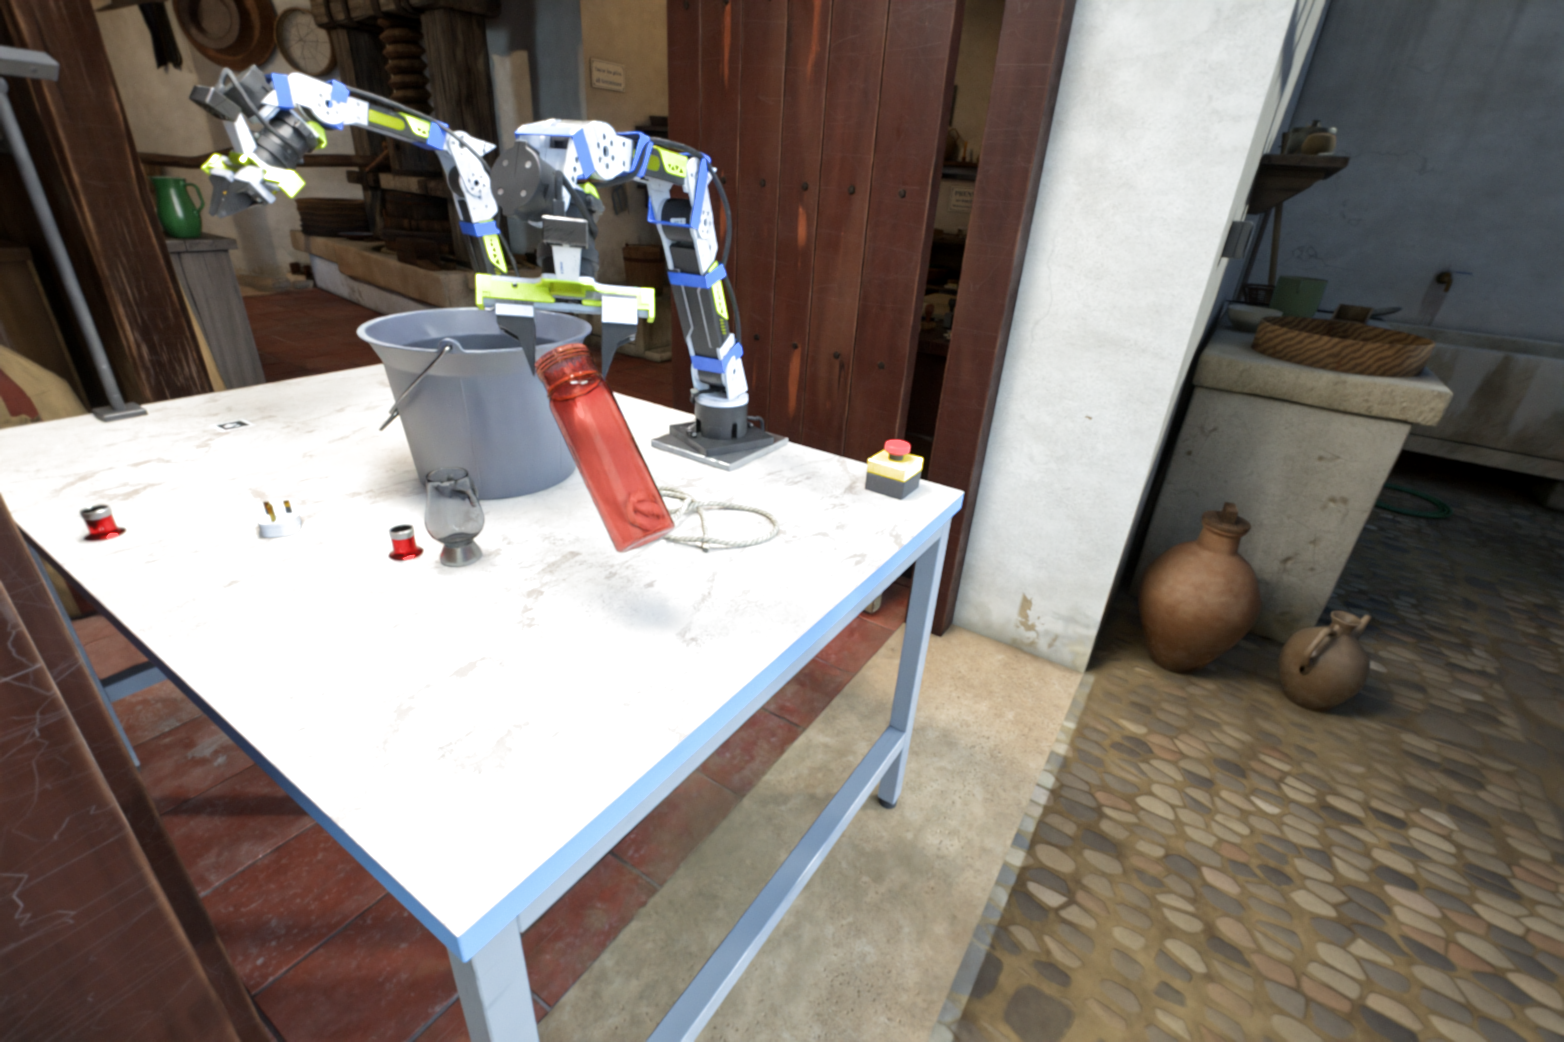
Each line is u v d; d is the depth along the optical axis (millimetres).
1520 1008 1157
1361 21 3444
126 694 1356
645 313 790
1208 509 2062
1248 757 1646
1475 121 3353
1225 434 1970
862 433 1881
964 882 1305
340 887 1224
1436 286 3627
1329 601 2328
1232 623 1745
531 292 751
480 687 659
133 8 5873
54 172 1583
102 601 744
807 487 1129
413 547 862
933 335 2020
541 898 526
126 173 1635
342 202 5839
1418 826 1490
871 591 943
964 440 1757
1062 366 1652
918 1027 1076
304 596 774
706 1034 1050
